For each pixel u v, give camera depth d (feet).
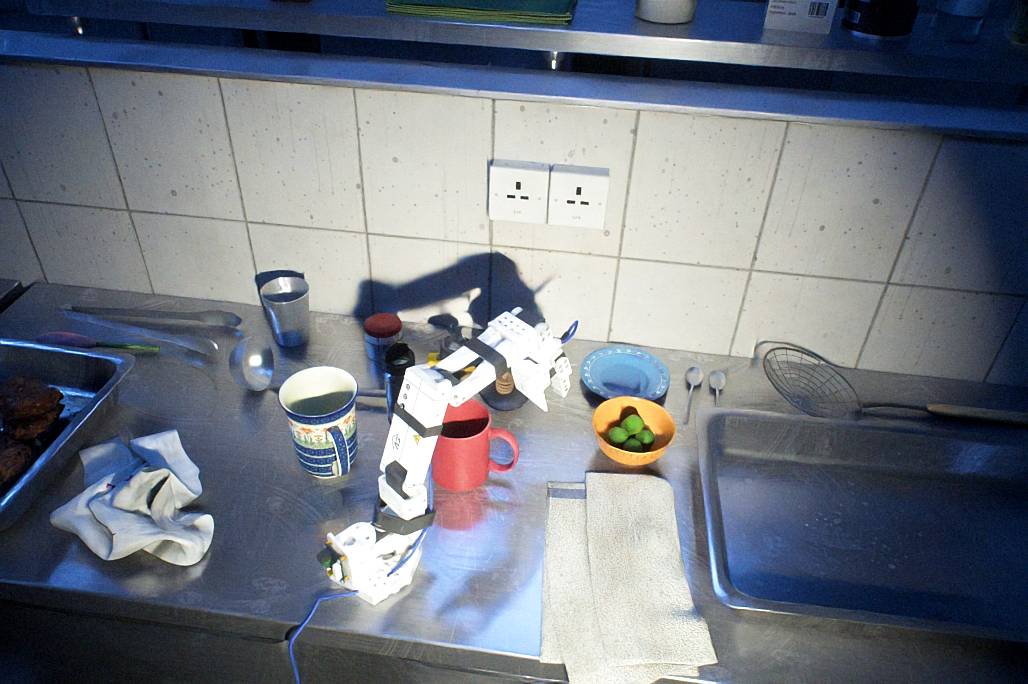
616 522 3.266
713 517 3.069
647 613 2.915
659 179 3.725
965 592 3.073
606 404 3.649
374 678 3.856
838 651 2.857
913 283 3.865
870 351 4.136
